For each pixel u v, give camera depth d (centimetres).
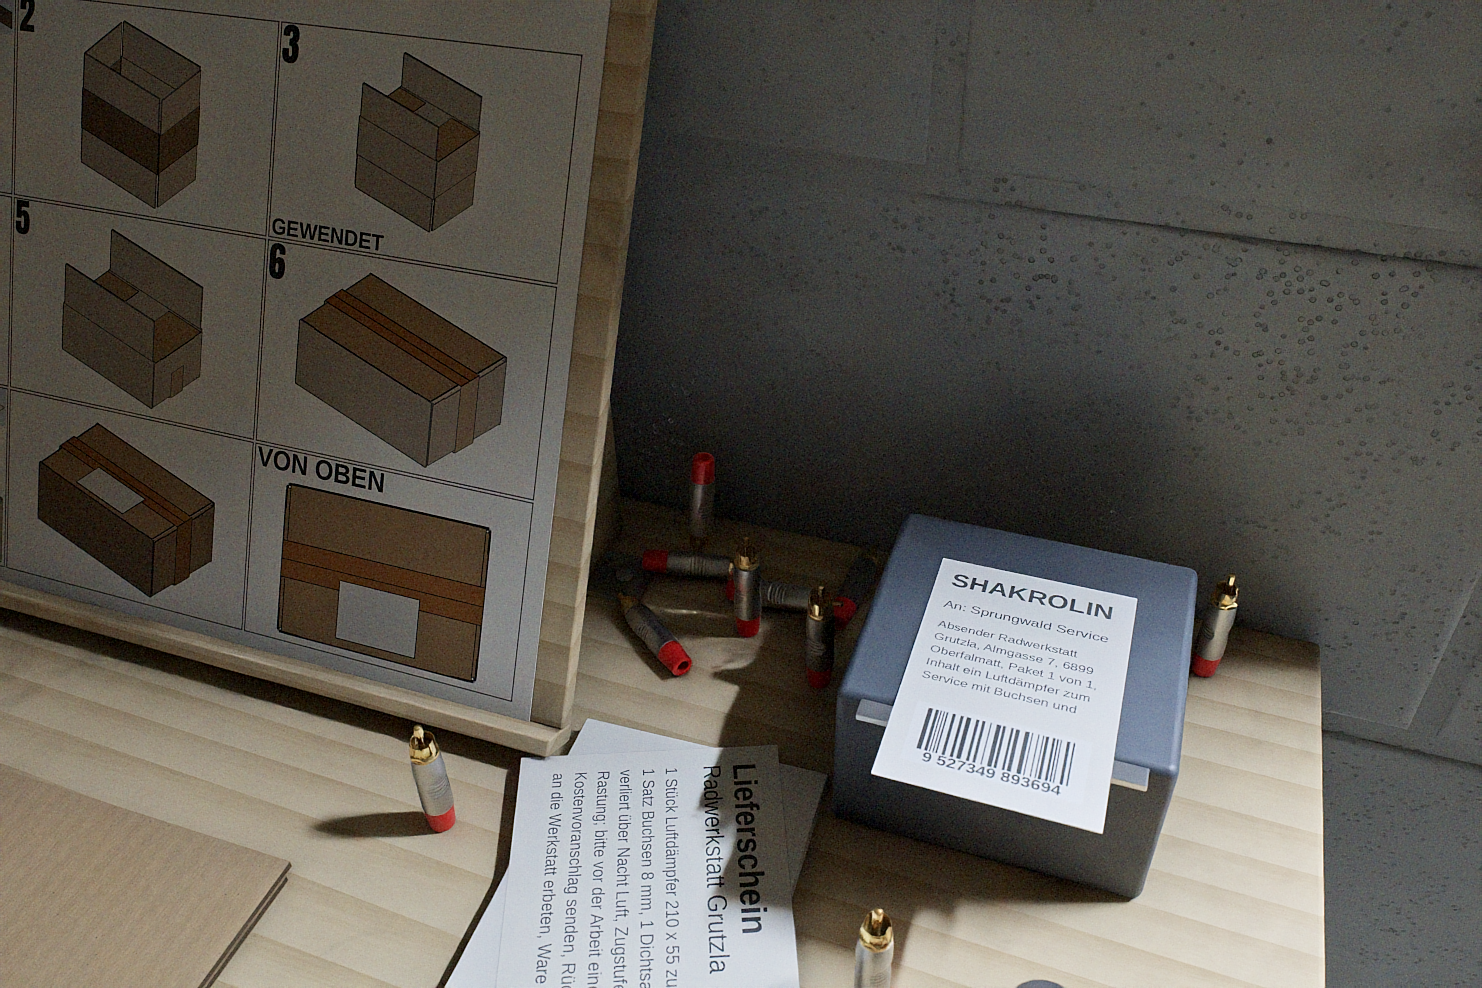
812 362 57.7
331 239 51.5
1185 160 46.7
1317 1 42.1
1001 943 45.4
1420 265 46.2
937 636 47.0
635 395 62.5
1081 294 51.2
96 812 49.6
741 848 47.8
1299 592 56.4
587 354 49.0
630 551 62.5
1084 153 47.8
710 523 60.6
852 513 62.4
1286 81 43.9
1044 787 41.5
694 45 50.3
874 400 57.8
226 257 53.1
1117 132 46.9
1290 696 54.4
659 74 51.6
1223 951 45.0
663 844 47.9
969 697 44.6
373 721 54.1
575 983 43.5
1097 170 48.0
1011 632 47.1
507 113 48.3
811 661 54.1
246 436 54.2
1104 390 53.6
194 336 54.2
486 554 51.6
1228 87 44.6
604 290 48.3
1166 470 54.9
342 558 53.7
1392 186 44.8
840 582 60.5
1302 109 44.3
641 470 65.4
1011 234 50.7
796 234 54.0
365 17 49.4
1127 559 50.3
